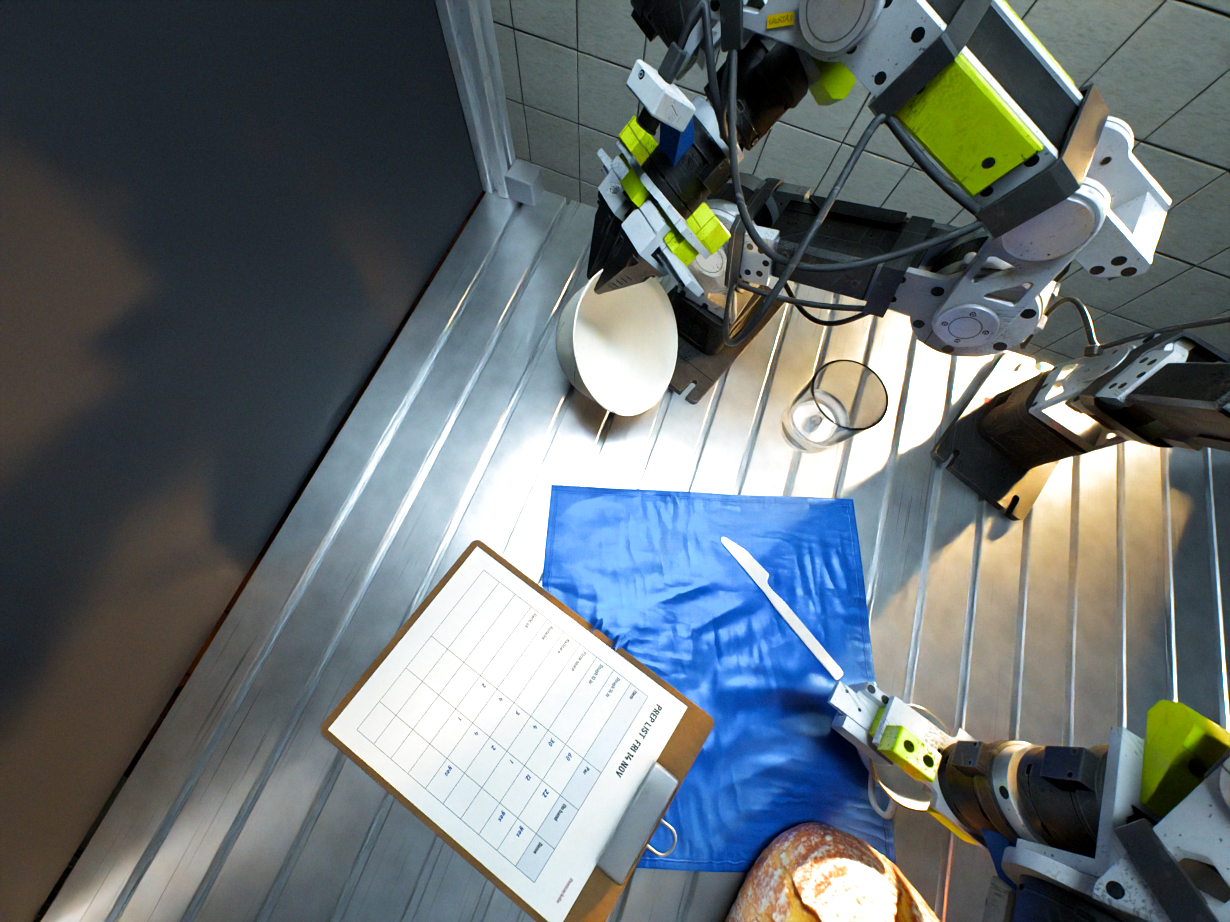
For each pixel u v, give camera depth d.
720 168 0.331
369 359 0.516
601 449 0.520
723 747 0.435
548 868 0.393
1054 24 0.675
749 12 0.263
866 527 0.514
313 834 0.393
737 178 0.290
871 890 0.347
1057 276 0.308
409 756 0.411
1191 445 0.373
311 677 0.430
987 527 0.524
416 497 0.488
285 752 0.410
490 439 0.513
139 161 0.259
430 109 0.468
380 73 0.394
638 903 0.395
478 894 0.389
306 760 0.409
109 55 0.232
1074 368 0.466
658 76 0.285
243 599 0.445
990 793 0.269
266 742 0.411
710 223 0.342
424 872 0.400
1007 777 0.263
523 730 0.424
